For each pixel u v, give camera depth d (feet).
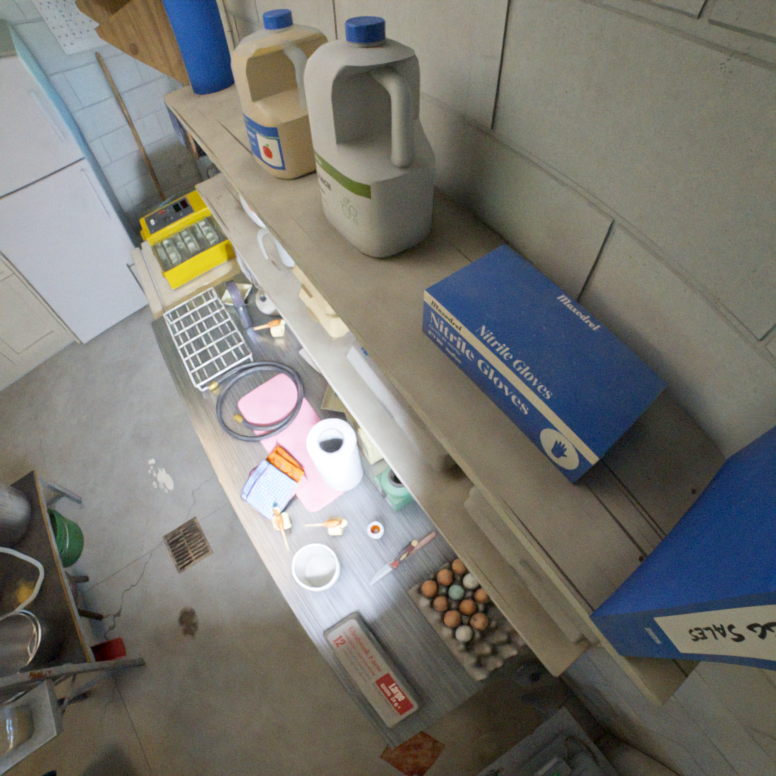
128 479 6.932
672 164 1.062
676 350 1.439
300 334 2.983
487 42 1.324
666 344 1.470
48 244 6.191
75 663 4.247
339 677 3.190
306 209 2.064
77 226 6.361
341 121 1.406
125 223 7.690
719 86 0.824
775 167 0.819
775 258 0.933
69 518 6.510
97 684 5.202
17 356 7.425
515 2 1.123
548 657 1.997
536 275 1.525
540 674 4.992
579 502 1.362
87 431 7.367
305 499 3.945
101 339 8.451
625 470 1.412
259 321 4.948
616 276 1.520
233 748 4.917
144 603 5.910
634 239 1.356
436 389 1.566
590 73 1.094
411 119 1.364
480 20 1.277
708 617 0.661
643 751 3.982
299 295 2.998
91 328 8.096
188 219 5.025
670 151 1.041
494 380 1.444
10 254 5.824
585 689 4.684
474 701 5.361
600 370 1.331
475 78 1.495
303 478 3.979
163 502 6.760
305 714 5.243
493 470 1.419
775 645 0.533
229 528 6.594
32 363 8.004
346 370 2.842
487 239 1.953
